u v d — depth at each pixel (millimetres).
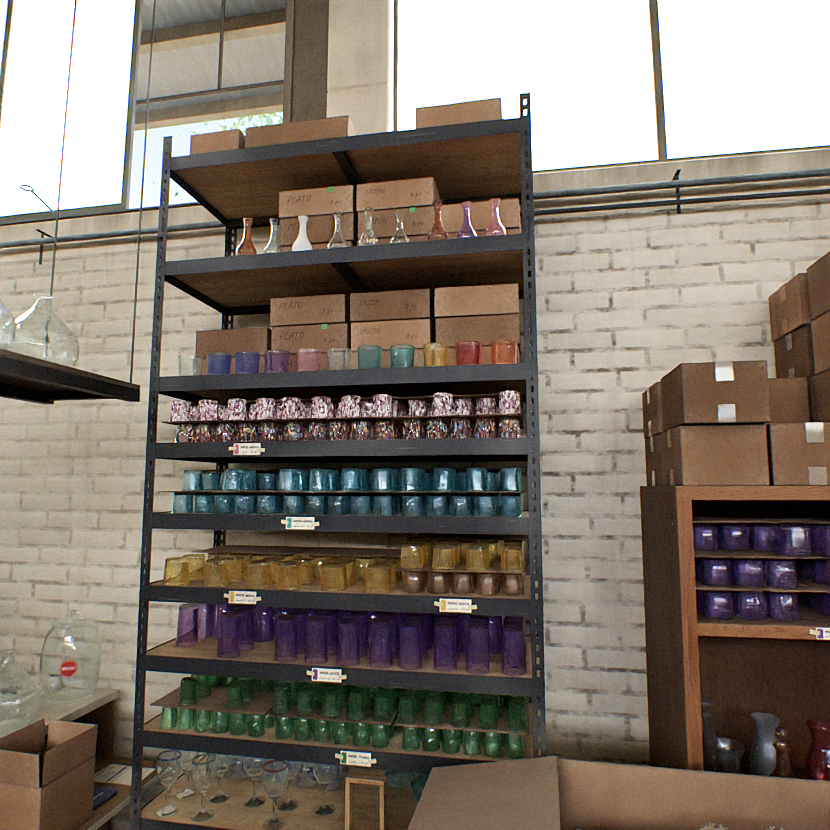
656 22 2584
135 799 1990
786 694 2139
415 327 2164
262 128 2212
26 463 2874
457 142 2102
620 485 2355
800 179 2351
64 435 2851
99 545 2756
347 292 2474
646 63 2596
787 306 2136
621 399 2391
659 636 2016
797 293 2054
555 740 2294
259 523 1996
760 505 2226
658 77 2555
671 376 1893
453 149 2146
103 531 2760
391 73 2743
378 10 2735
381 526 1917
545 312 2492
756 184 2381
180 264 2163
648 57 2597
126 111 3035
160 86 4269
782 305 2177
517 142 2101
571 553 2360
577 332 2458
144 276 2868
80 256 2951
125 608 2693
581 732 2282
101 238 2847
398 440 1939
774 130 2461
